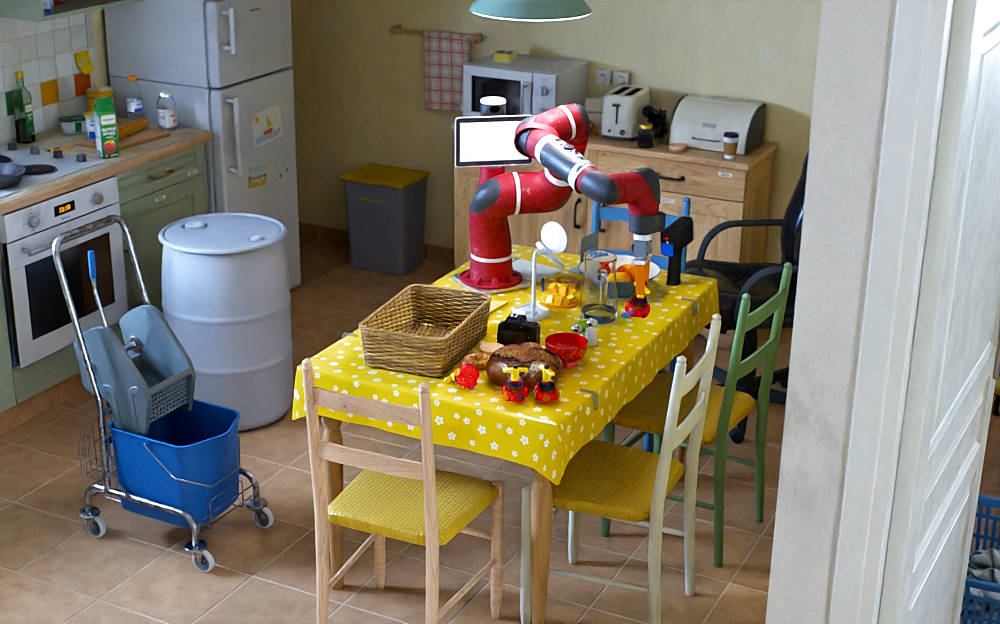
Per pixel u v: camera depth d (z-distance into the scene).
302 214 7.587
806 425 2.835
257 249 5.199
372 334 4.054
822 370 2.783
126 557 4.549
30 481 5.015
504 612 4.286
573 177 3.977
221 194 6.166
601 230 6.290
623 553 4.615
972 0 2.549
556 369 3.994
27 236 5.193
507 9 4.005
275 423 5.483
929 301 2.756
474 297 4.335
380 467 3.732
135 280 5.820
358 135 7.270
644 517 3.971
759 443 4.712
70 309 4.385
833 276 2.714
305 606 4.301
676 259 4.750
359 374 4.063
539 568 3.996
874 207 2.636
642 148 6.127
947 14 2.479
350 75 7.180
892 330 2.683
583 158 4.005
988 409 3.671
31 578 4.423
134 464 4.499
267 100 6.319
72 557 4.543
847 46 2.567
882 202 2.614
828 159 2.648
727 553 4.622
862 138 2.606
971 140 2.774
